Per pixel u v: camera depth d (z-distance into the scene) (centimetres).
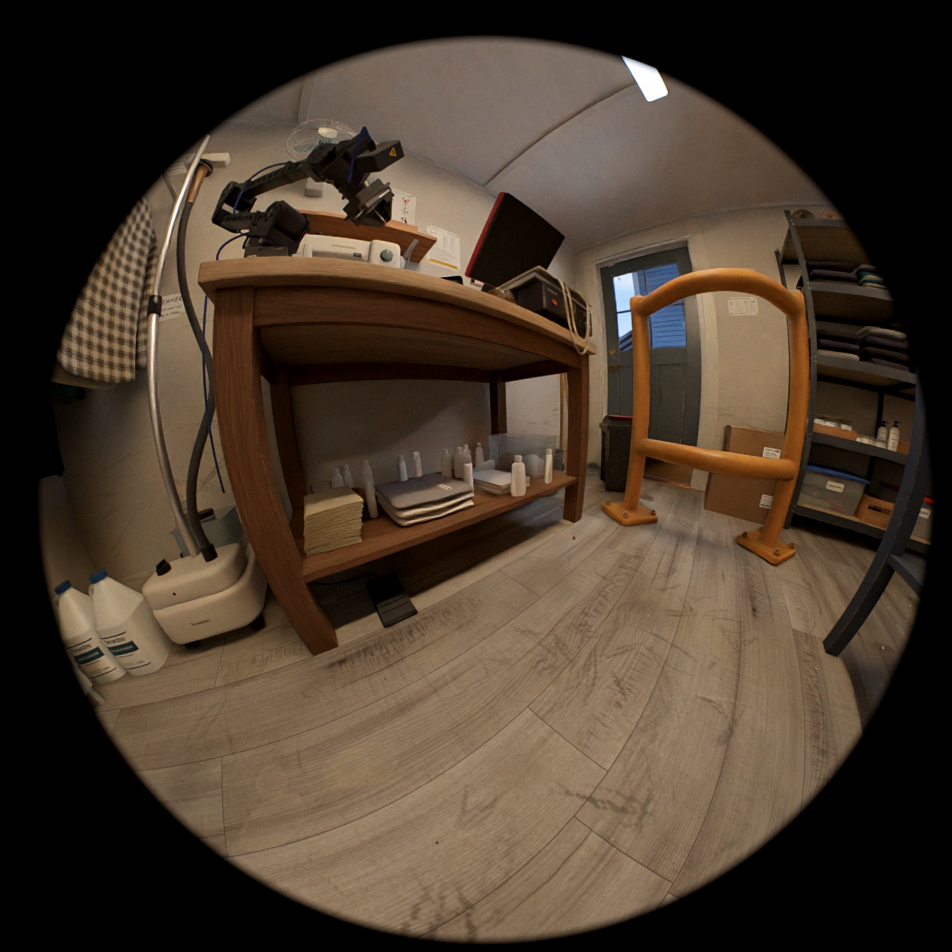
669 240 88.2
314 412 75.8
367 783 16.5
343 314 30.7
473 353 86.1
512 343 57.0
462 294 40.9
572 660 39.3
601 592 57.9
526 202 95.8
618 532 89.7
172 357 31.8
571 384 86.4
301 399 71.1
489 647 44.7
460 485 67.2
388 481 103.7
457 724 28.2
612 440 128.5
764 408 84.3
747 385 89.9
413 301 37.9
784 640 23.3
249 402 24.4
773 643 24.5
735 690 20.9
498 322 52.4
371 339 57.6
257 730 18.0
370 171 14.5
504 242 63.1
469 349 80.3
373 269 28.5
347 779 16.3
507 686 35.4
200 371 41.5
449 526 56.8
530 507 122.7
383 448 98.7
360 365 78.6
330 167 13.2
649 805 10.6
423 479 80.7
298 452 71.7
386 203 24.1
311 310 26.9
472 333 48.6
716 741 14.7
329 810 10.8
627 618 47.3
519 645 44.7
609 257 129.8
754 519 77.7
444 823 12.6
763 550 52.3
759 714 14.1
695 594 48.6
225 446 23.2
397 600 54.8
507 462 109.1
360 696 31.3
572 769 19.2
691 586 52.0
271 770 12.8
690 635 37.2
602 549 78.9
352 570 71.5
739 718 15.8
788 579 38.4
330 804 11.7
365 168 13.9
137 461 29.2
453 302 42.6
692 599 47.3
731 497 87.8
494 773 20.1
